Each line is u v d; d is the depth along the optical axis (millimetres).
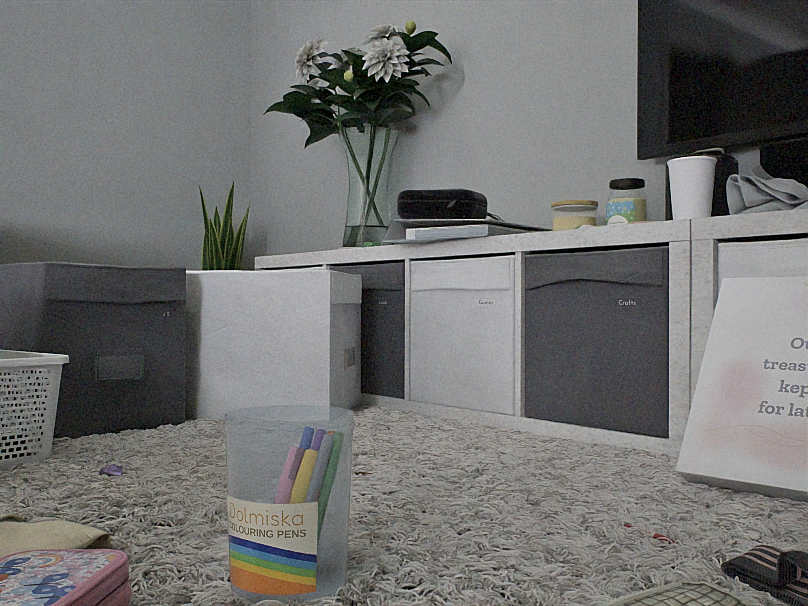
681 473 1087
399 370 1917
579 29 2008
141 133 3032
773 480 1000
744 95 1602
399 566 746
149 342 1561
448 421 1686
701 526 893
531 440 1482
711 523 911
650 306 1381
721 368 1123
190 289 1711
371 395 1991
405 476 1136
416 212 1772
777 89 1550
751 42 1591
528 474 1150
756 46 1583
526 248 1597
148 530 873
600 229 1459
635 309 1404
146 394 1561
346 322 1797
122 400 1519
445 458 1276
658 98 1753
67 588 562
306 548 662
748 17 1596
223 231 2970
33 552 645
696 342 1310
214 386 1702
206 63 3201
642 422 1393
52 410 1238
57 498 989
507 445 1437
